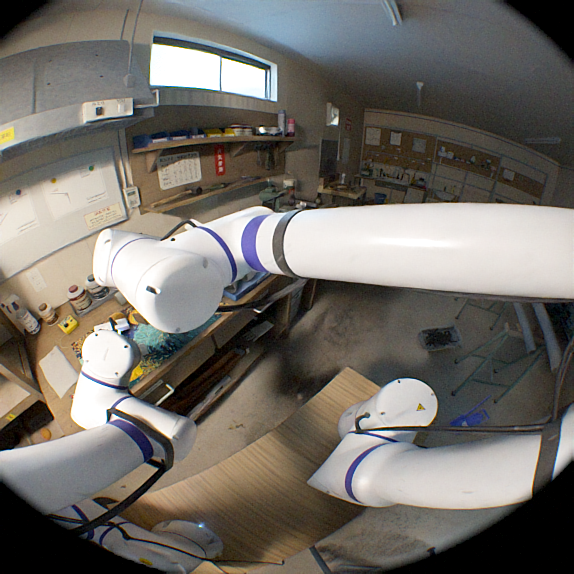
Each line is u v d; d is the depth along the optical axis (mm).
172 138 851
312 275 230
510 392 863
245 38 937
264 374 1375
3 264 467
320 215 211
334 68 1578
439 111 2413
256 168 1704
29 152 432
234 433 973
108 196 854
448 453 124
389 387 401
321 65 1529
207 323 766
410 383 401
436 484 85
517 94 645
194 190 1179
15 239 504
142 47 535
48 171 549
